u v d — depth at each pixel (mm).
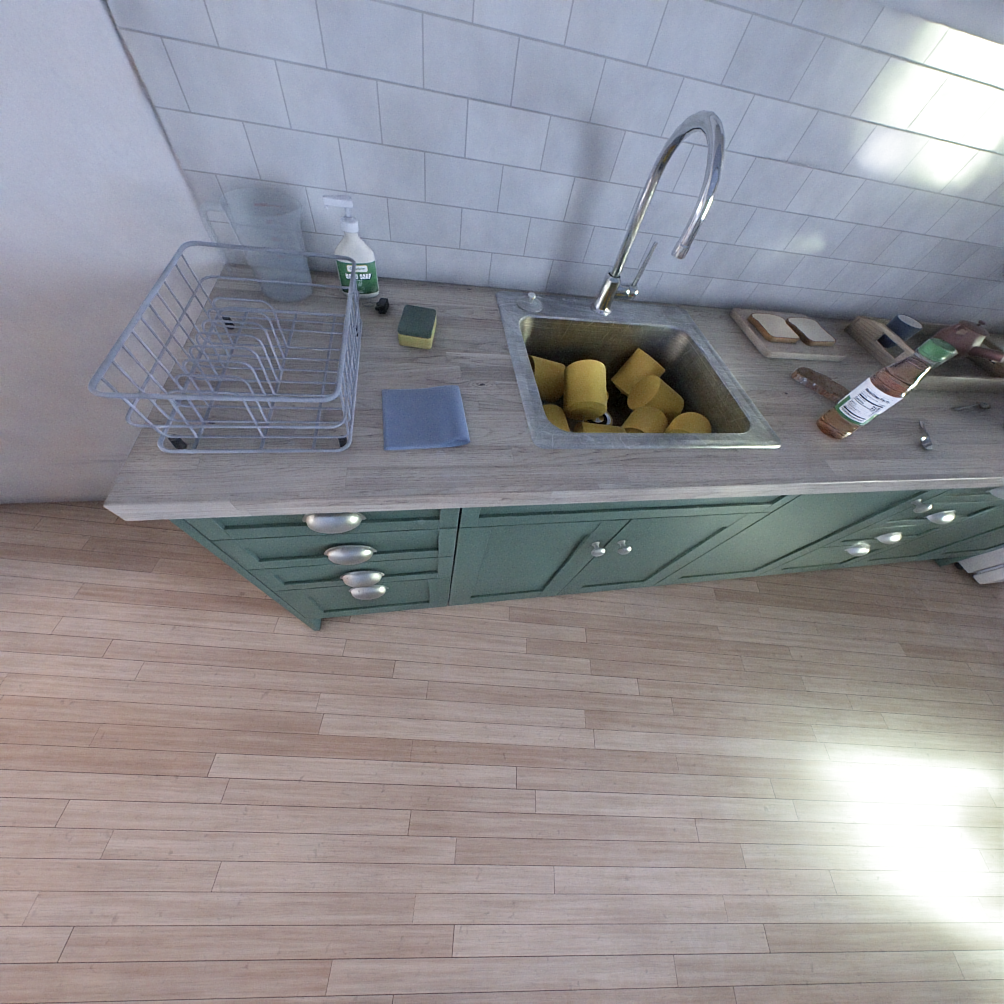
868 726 1349
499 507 674
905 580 1763
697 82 614
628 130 655
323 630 1228
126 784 953
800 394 826
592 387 750
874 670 1477
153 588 1215
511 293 855
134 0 476
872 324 985
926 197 825
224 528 595
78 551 1239
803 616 1561
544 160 675
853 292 1016
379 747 1081
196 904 863
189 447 499
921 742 1349
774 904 1032
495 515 692
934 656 1558
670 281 913
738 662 1402
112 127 571
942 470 754
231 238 710
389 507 532
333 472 514
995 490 943
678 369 932
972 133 732
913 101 676
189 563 1276
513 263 823
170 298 792
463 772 1081
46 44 498
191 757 1002
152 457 482
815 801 1188
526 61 568
